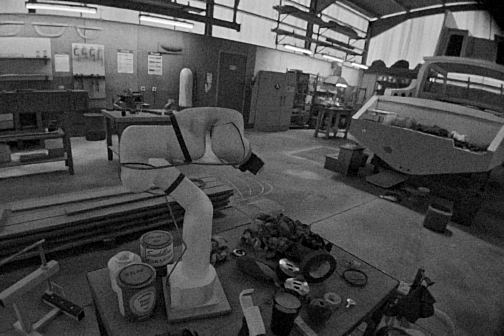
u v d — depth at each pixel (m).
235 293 0.875
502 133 2.881
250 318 0.631
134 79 6.057
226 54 7.217
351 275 1.006
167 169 0.785
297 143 7.124
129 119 3.708
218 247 1.055
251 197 3.530
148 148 0.627
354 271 1.031
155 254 0.866
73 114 5.556
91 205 2.208
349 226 3.010
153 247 0.856
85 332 1.486
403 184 4.661
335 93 10.404
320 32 9.310
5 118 4.307
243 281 0.931
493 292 2.033
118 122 3.674
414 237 2.883
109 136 4.317
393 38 10.295
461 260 2.497
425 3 8.715
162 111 4.554
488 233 3.102
